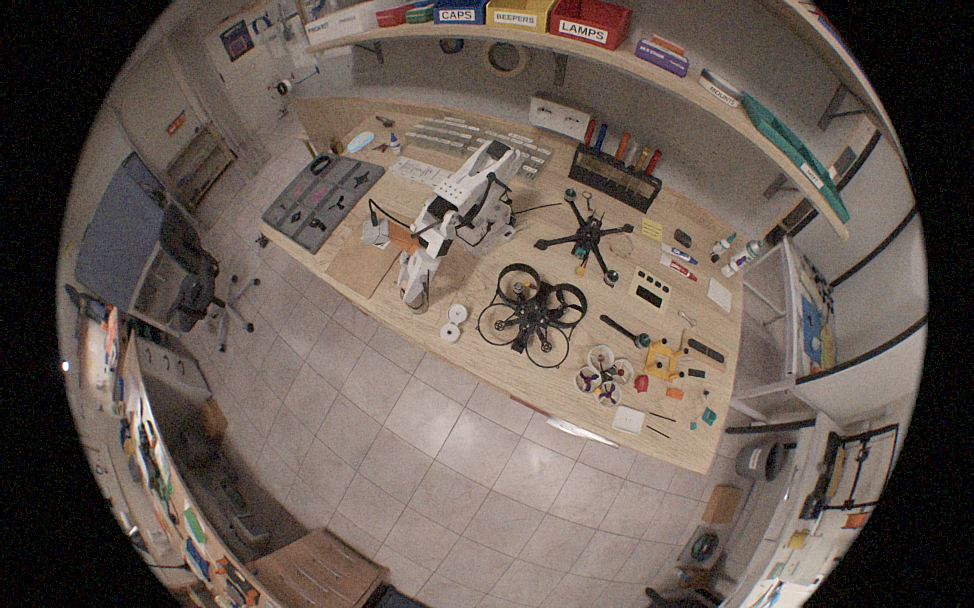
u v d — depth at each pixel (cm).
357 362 131.1
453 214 35.8
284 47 56.8
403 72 62.6
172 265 162.3
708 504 92.5
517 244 56.7
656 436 41.1
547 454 114.3
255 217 175.6
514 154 37.8
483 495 106.5
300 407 119.8
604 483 106.8
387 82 68.1
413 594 79.3
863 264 39.7
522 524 100.0
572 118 54.3
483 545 95.3
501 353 48.0
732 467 100.4
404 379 128.4
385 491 105.5
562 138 63.7
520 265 46.4
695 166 48.1
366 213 60.8
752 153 34.6
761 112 25.0
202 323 136.7
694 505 94.8
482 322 50.2
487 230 47.8
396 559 89.3
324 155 71.0
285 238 58.9
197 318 92.0
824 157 18.7
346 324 139.1
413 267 38.0
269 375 125.6
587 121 51.5
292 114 253.1
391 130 75.0
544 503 104.3
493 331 49.6
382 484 106.9
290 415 117.5
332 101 84.5
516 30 28.3
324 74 70.3
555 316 43.8
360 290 52.4
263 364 128.0
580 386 45.5
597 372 43.5
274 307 142.8
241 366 126.3
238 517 71.8
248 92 193.2
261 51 163.0
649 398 44.1
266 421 114.4
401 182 64.6
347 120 93.5
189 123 131.6
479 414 122.2
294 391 123.1
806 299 68.1
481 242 53.0
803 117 17.7
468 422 120.7
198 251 91.7
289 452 108.9
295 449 110.0
